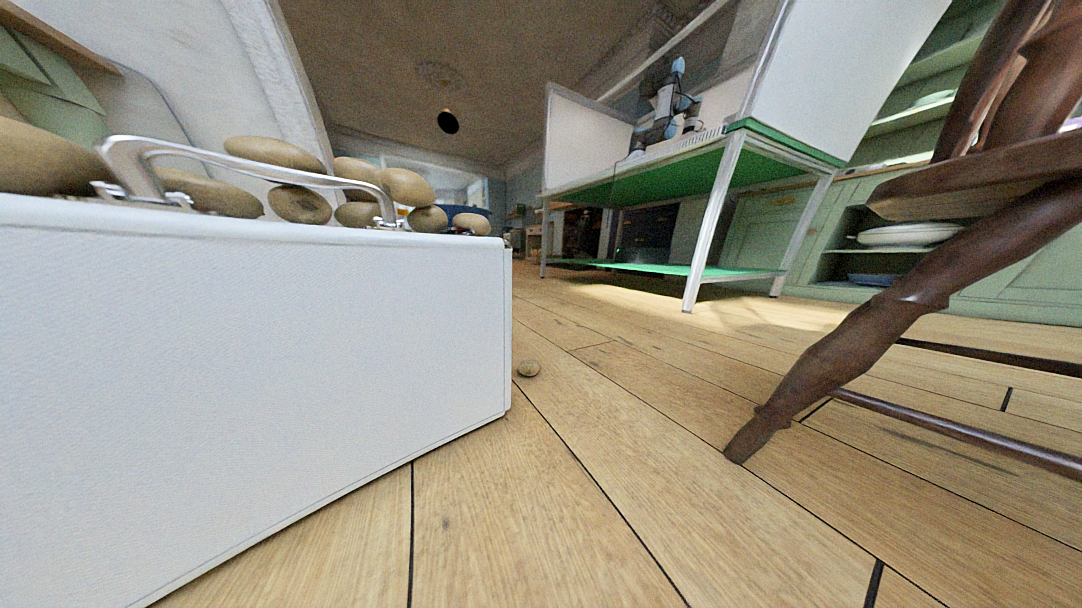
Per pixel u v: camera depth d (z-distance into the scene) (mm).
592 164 2222
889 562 276
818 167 1279
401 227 263
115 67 671
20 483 180
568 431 389
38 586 199
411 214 282
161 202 184
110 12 675
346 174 249
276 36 753
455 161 5796
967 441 241
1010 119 223
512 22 2462
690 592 235
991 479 383
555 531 264
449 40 2682
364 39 2791
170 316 183
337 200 882
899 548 288
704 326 954
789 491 324
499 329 349
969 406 542
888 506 325
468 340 323
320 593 232
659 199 2096
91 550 204
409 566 242
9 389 167
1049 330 1102
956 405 540
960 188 234
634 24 2458
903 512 321
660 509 288
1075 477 220
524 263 4207
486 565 241
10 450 174
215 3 721
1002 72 257
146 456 199
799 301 1516
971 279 236
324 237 211
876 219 1699
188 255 179
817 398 292
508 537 258
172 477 209
